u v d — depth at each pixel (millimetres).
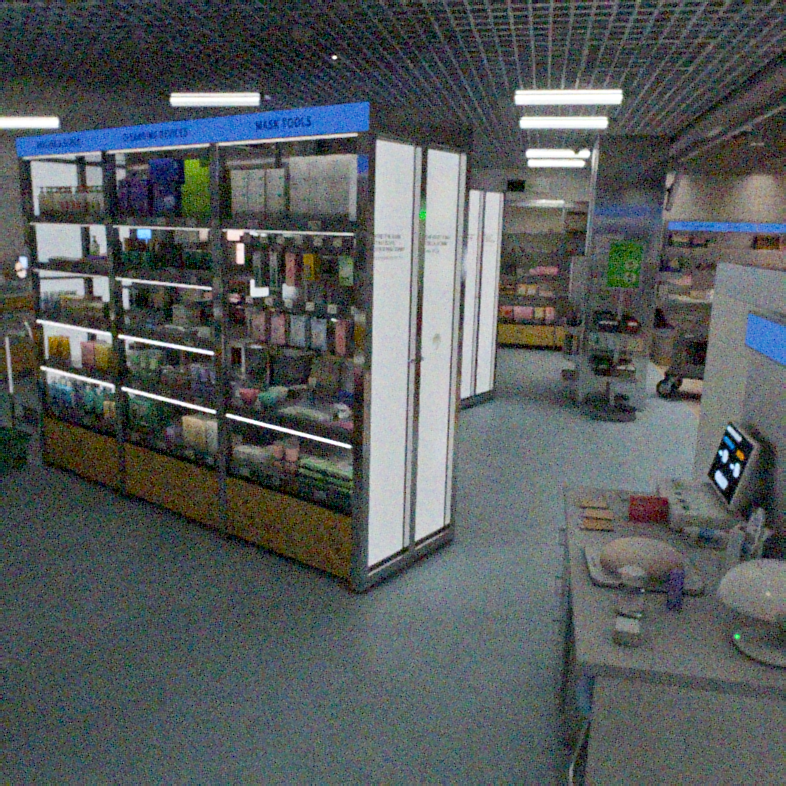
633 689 1553
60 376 4932
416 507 3713
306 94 5001
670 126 5968
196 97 5179
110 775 2232
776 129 9381
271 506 3656
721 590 1610
